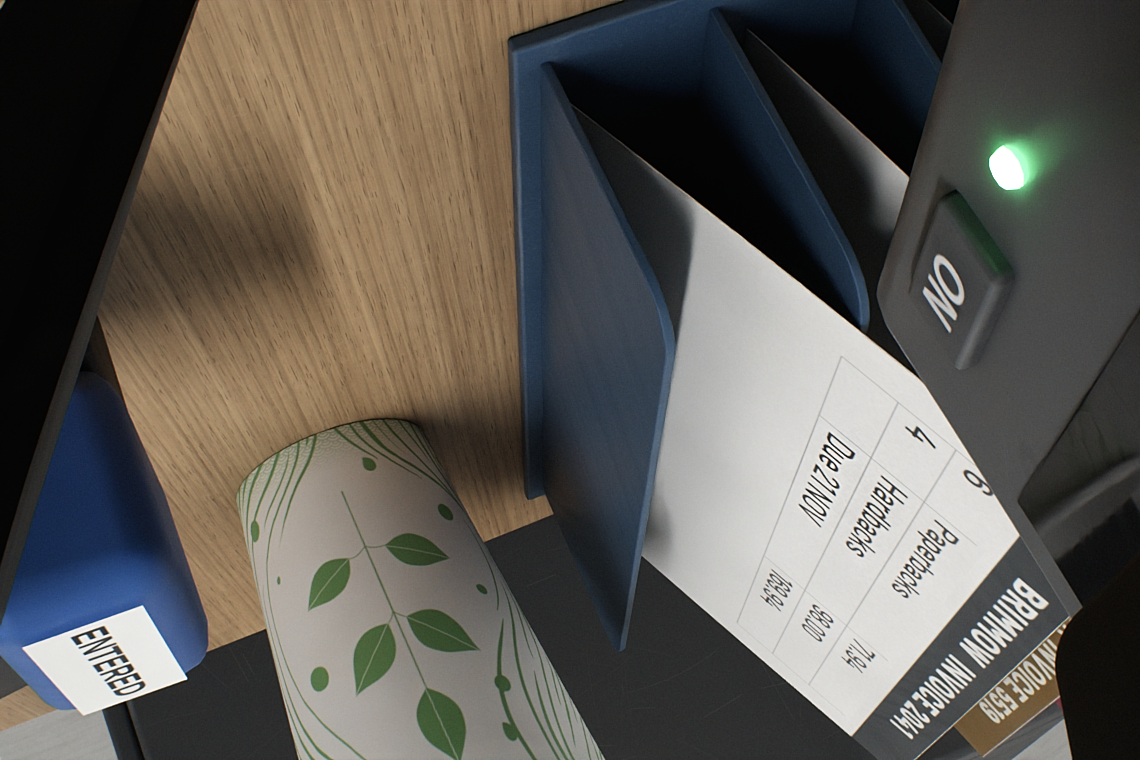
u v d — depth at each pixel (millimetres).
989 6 144
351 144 303
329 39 272
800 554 387
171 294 324
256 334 353
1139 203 135
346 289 352
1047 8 134
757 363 328
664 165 350
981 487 294
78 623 244
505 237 360
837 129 310
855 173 315
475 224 349
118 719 621
